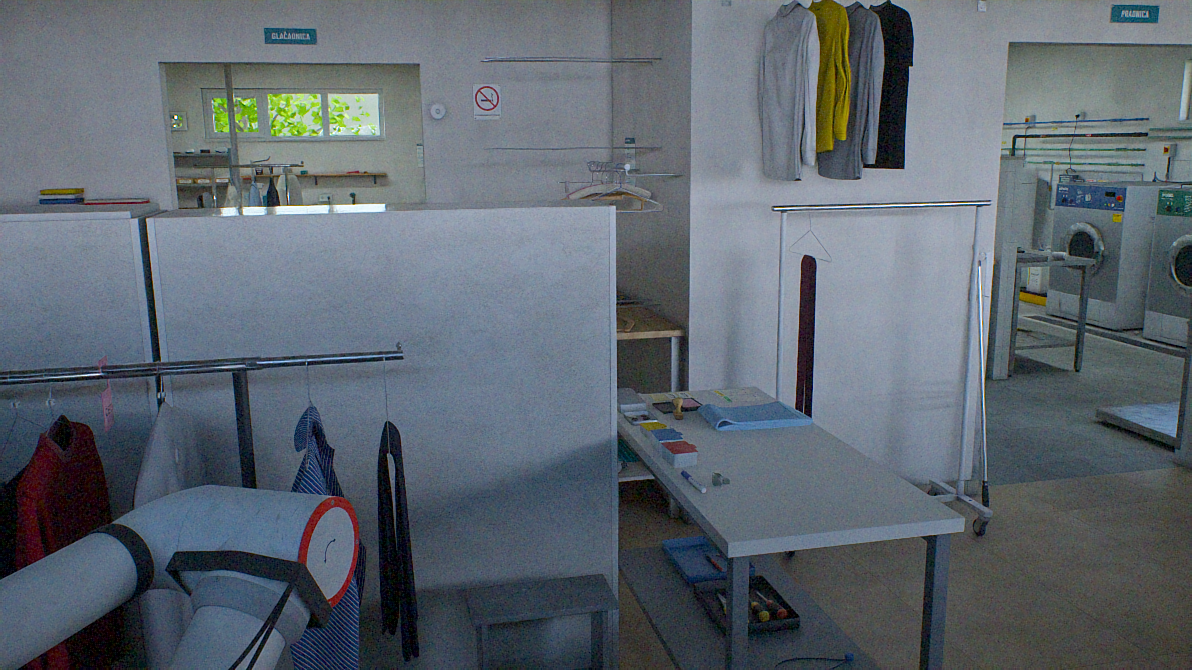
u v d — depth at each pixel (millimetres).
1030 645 3320
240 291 2503
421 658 2813
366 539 2707
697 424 3019
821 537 2174
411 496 2712
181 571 972
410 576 2270
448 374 2669
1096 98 10272
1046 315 9518
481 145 5261
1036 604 3612
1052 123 10778
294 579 915
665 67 4373
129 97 4826
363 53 5034
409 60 5092
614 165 4290
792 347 4374
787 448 2772
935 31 4235
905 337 4495
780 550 2157
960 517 2251
